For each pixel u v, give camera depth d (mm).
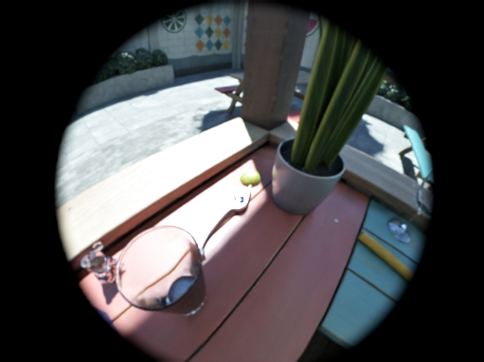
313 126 281
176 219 373
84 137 2324
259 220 387
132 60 3225
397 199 405
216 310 259
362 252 345
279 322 252
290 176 322
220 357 213
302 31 425
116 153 2064
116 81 3237
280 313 262
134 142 2259
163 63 3843
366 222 402
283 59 435
